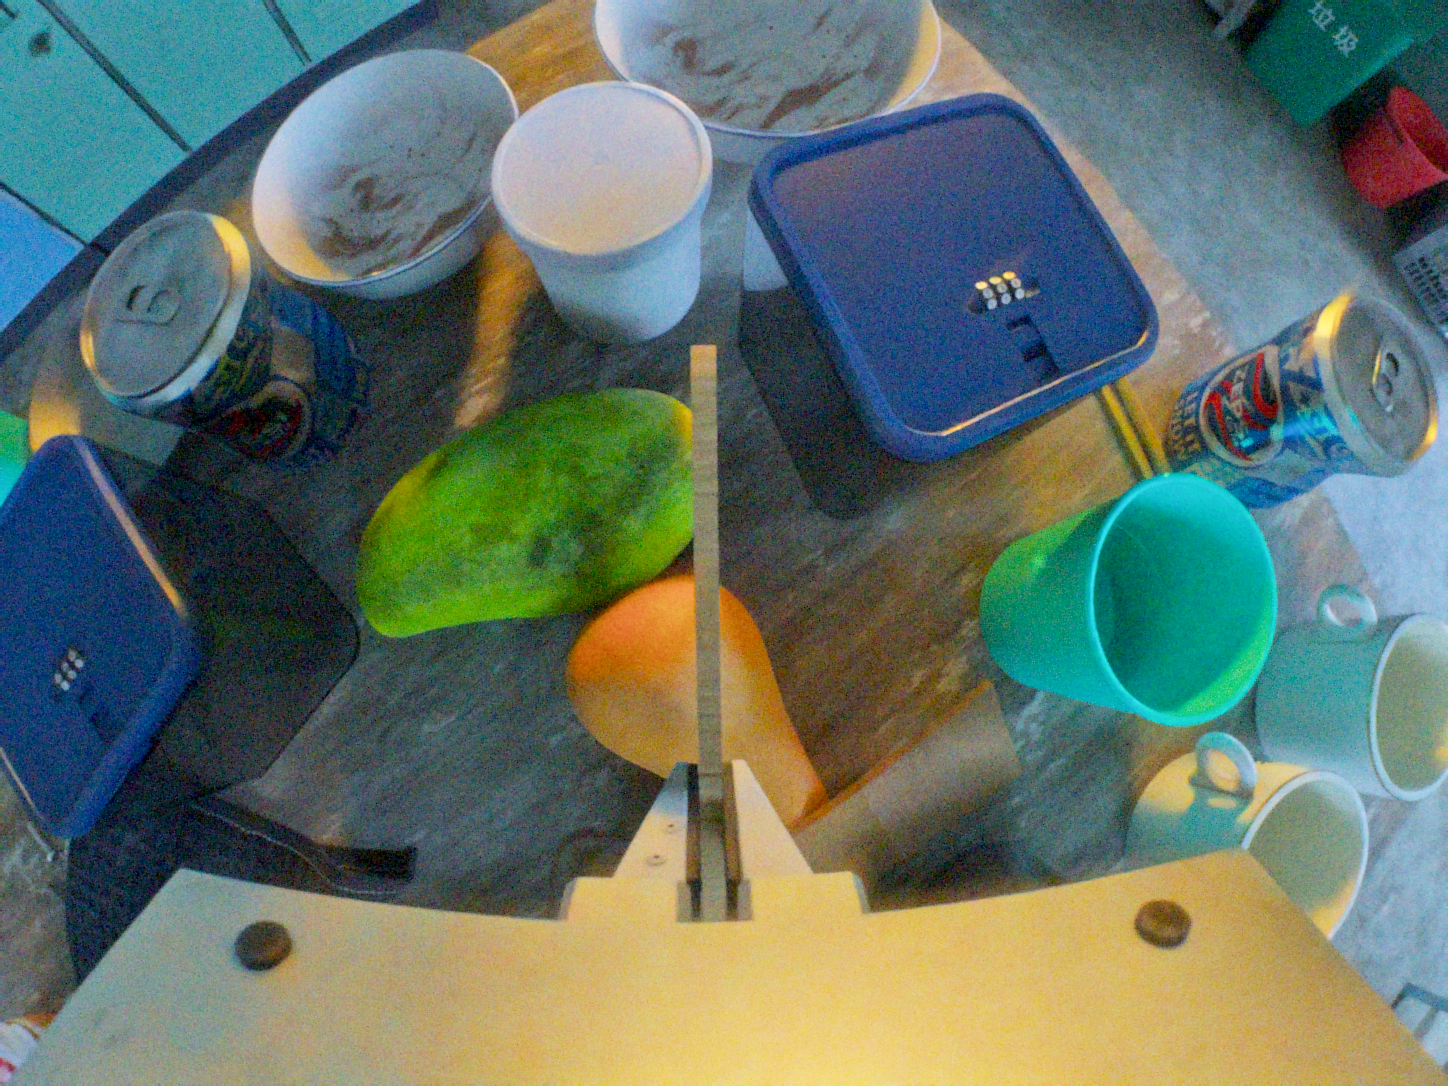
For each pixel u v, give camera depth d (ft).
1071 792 0.889
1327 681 0.770
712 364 0.360
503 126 0.885
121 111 2.705
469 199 0.975
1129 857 0.853
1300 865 0.746
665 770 0.731
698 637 0.365
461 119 0.942
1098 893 0.213
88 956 0.698
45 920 0.755
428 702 0.872
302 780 0.841
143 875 0.740
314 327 0.817
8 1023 0.630
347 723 0.860
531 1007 0.174
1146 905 0.196
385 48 3.804
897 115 0.626
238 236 0.607
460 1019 0.166
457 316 0.962
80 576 0.515
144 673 0.506
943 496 0.950
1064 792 0.889
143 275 0.578
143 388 0.568
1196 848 0.715
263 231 0.791
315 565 0.893
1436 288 3.735
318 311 0.827
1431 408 0.630
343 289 0.802
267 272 0.694
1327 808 0.712
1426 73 3.355
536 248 0.697
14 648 0.497
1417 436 0.624
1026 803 0.884
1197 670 0.694
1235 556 0.670
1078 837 0.878
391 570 0.765
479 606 0.785
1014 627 0.795
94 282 0.564
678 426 0.769
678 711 0.678
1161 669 0.760
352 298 0.961
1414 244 3.727
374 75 0.854
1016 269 0.607
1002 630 0.840
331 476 0.915
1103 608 0.926
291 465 0.849
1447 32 2.941
